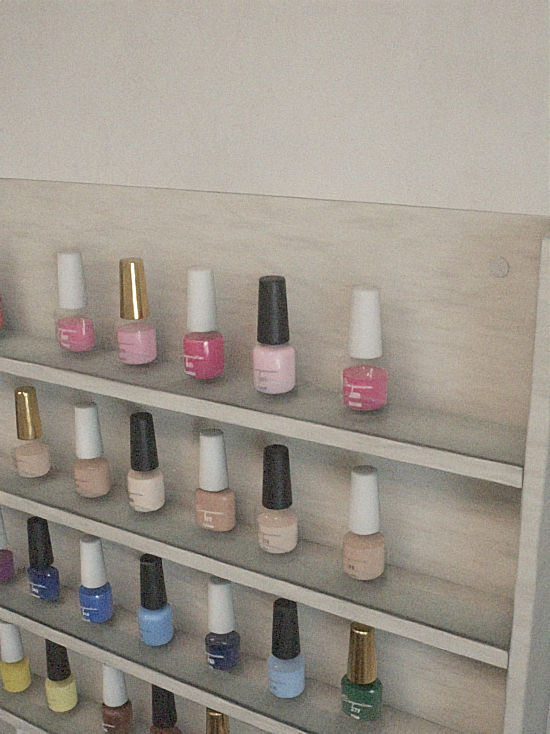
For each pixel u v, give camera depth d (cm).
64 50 65.0
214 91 59.3
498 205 51.5
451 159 52.2
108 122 64.7
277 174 58.6
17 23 66.7
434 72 51.3
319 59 54.8
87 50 63.9
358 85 54.0
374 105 53.8
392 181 54.5
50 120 67.6
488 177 51.4
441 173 52.8
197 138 61.1
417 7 50.8
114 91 63.7
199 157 61.4
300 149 57.2
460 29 49.9
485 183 51.6
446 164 52.5
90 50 63.8
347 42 53.6
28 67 67.3
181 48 59.8
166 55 60.5
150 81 61.8
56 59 65.6
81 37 63.9
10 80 68.6
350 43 53.5
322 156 56.5
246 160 59.5
